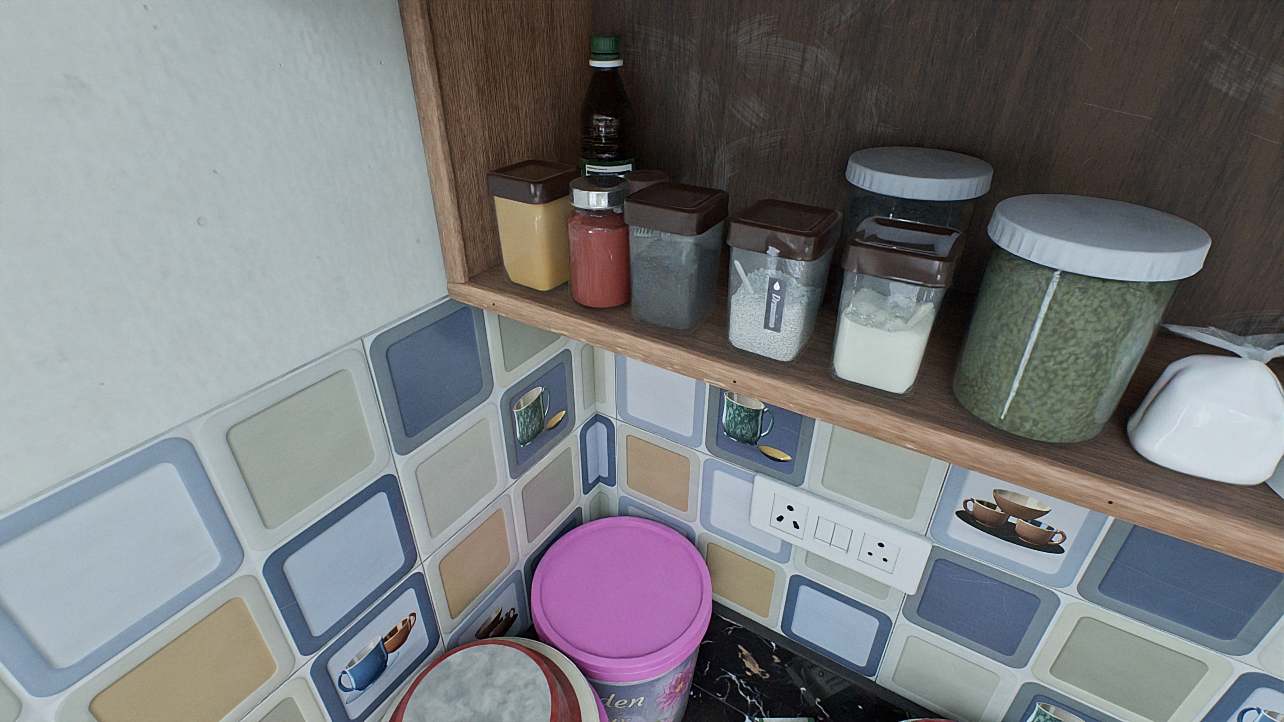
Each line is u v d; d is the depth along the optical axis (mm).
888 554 787
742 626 1003
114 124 380
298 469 553
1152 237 345
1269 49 428
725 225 716
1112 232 352
